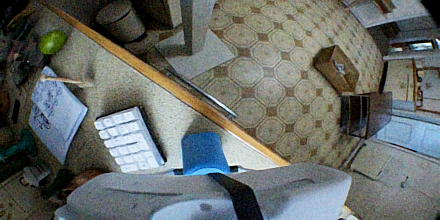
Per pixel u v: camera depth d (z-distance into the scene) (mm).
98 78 178
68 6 253
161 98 204
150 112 206
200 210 51
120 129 173
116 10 466
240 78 1114
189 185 89
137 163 198
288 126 1280
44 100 146
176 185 88
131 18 598
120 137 179
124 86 190
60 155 177
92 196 54
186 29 608
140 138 183
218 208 51
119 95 192
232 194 53
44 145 173
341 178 55
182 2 361
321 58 1107
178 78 401
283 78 1168
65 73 159
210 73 1070
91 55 164
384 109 1022
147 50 947
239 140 238
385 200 595
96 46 162
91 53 163
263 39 1061
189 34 642
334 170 73
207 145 173
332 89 1288
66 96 155
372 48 1321
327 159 1513
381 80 1476
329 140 1437
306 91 1234
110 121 167
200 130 224
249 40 1048
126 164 194
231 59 1068
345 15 1097
